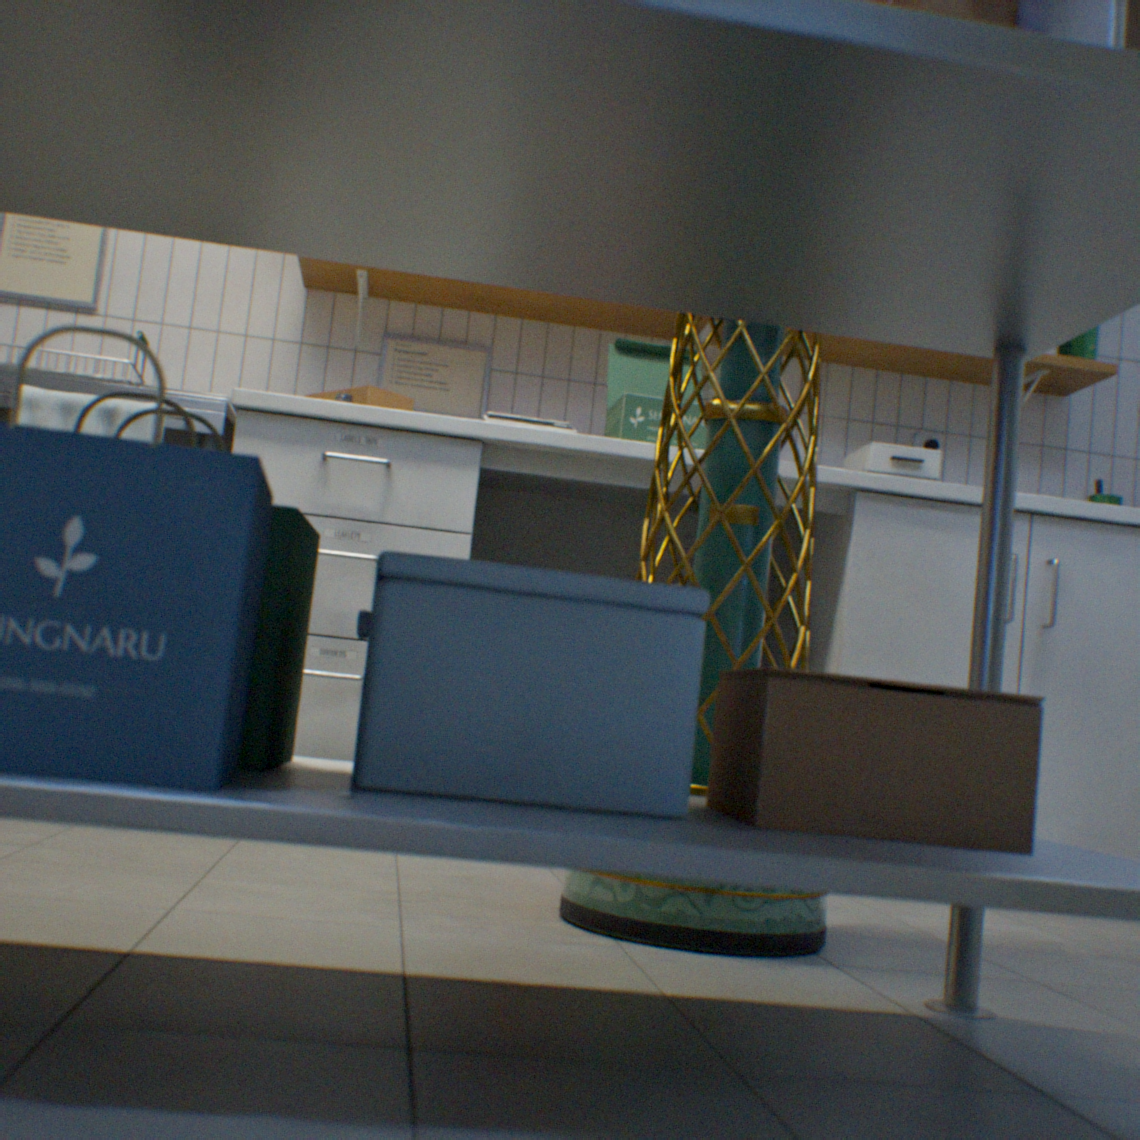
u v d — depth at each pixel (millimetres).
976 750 1218
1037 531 2871
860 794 1204
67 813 891
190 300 3278
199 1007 1236
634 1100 1086
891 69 1015
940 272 1435
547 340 3393
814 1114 1101
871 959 1919
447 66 1086
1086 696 2856
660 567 3355
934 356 3331
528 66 1072
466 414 3341
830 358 3446
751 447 2134
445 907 1978
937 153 1149
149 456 971
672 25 985
